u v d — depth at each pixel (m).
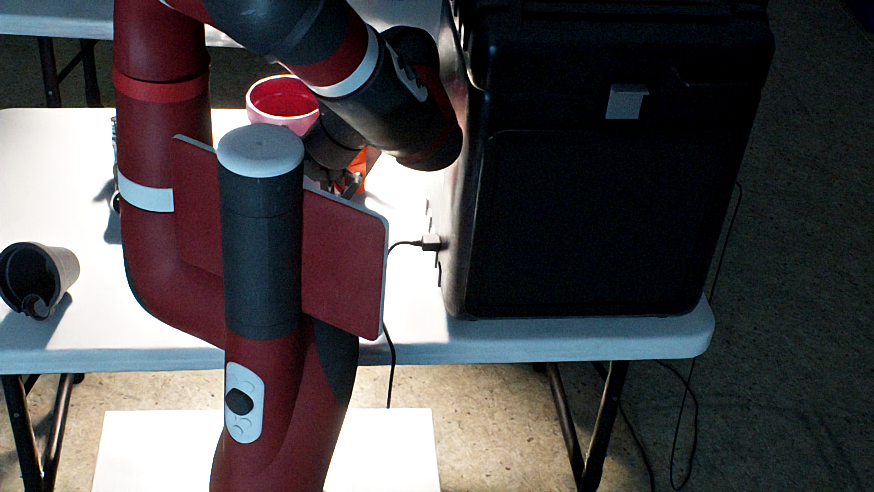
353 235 1.124
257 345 1.204
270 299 1.168
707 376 2.609
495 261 1.656
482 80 1.470
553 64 1.462
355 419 1.649
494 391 2.518
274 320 1.187
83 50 2.703
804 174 3.278
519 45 1.442
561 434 2.437
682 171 1.592
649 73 1.487
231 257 1.144
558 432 2.441
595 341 1.761
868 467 2.437
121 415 1.619
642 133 1.535
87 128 2.078
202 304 1.305
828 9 4.109
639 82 1.494
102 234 1.853
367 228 1.112
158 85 1.202
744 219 3.087
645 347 1.780
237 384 1.242
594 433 2.098
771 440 2.474
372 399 2.469
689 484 2.360
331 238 1.140
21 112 2.100
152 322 1.707
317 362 1.281
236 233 1.119
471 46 1.465
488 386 2.528
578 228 1.635
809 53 3.841
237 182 1.078
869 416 2.554
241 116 2.150
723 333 2.727
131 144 1.249
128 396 2.418
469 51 1.479
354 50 1.141
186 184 1.201
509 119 1.507
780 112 3.531
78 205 1.906
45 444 2.301
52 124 2.079
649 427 2.473
